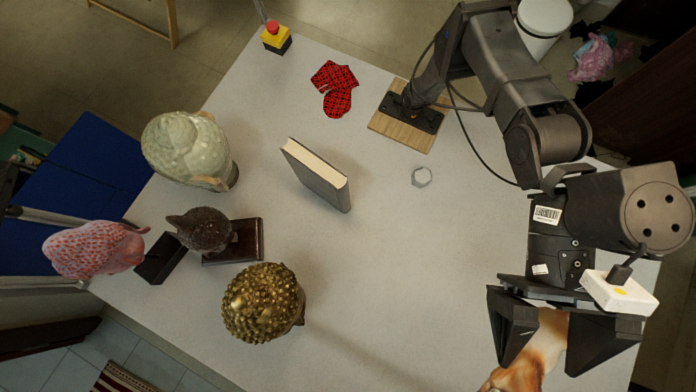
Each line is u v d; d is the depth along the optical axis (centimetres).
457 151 83.8
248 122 87.7
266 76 91.7
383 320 72.9
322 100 89.0
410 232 78.2
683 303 145.2
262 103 89.3
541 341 34.4
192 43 192.2
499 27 37.9
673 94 119.0
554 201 30.3
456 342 71.2
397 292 74.5
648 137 142.2
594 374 68.8
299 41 94.7
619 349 28.8
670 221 22.0
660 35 174.1
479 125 85.7
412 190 81.2
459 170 82.3
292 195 81.6
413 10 194.6
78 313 139.1
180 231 56.2
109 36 195.3
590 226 24.8
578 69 175.4
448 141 84.6
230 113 88.7
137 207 81.9
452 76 48.1
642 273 74.2
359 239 78.1
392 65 184.2
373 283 75.2
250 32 193.3
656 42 181.4
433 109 85.0
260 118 88.0
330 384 69.6
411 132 84.4
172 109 180.0
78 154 116.7
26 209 55.1
